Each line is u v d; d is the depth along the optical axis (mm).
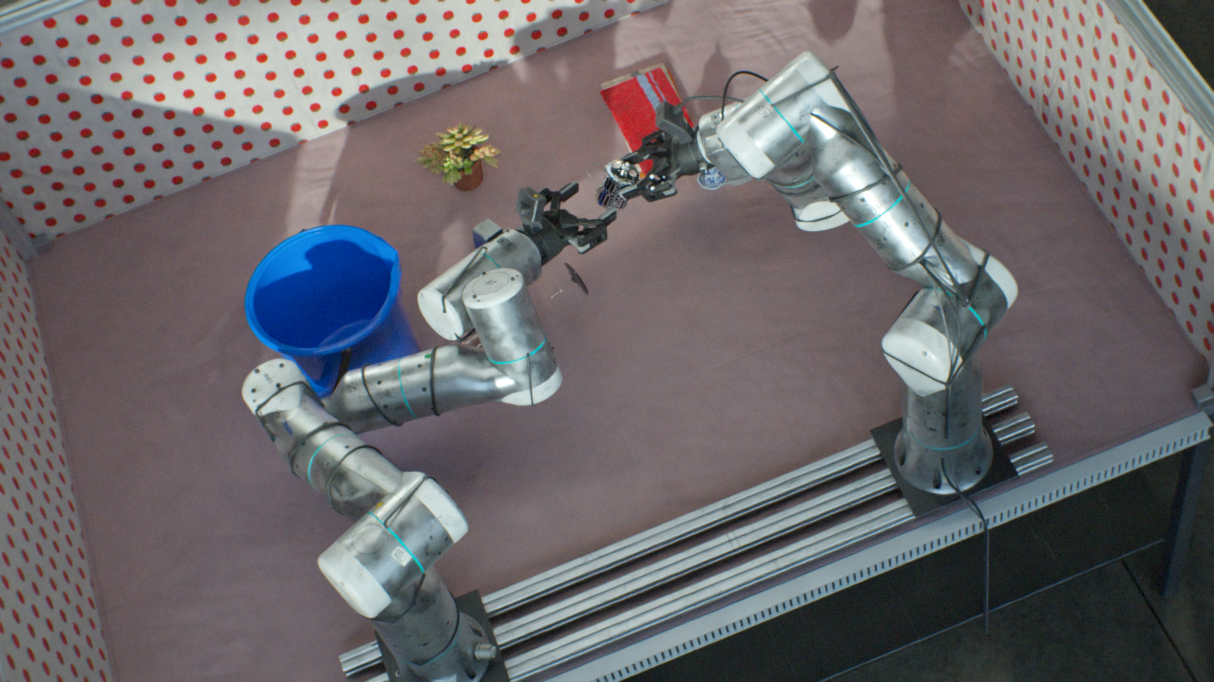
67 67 3252
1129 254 3138
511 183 3456
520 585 2943
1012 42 3307
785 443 3043
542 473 3089
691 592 2888
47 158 3402
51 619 2808
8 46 3170
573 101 3546
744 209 3330
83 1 3115
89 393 3344
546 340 2831
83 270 3512
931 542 2920
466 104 3588
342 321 3312
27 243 3514
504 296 2743
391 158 3541
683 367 3161
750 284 3235
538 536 3023
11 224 3460
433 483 2575
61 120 3342
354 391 2856
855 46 3504
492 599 2938
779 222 3300
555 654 2865
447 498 2568
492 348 2796
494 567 3004
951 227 3232
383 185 3506
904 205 2561
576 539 3008
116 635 3051
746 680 3417
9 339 3210
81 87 3298
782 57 3520
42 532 2944
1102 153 3085
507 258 2862
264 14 3315
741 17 3596
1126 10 2694
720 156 2874
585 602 2907
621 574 2958
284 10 3324
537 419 3151
